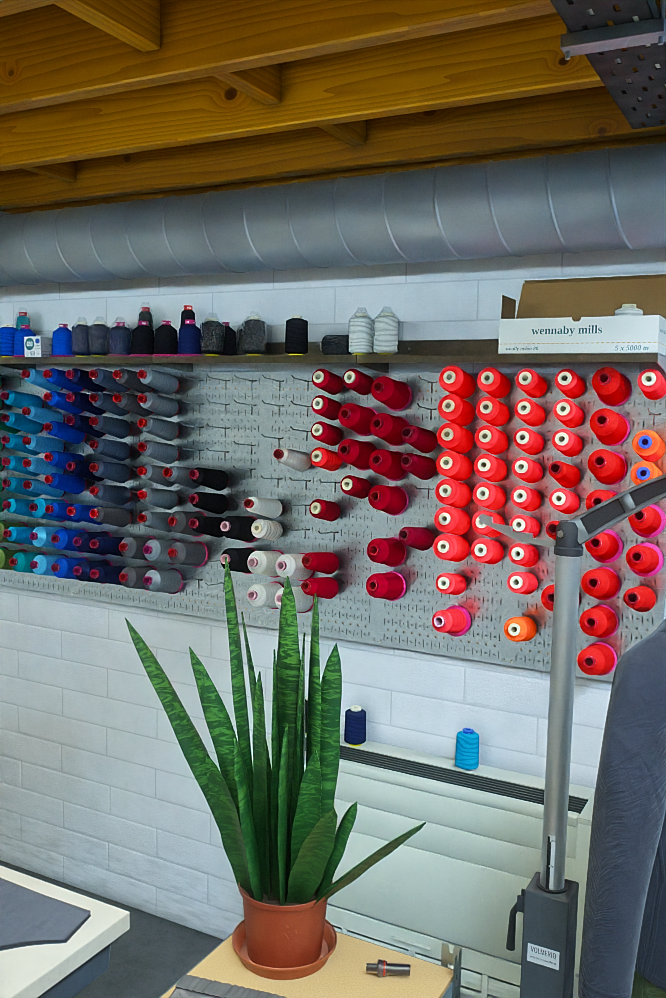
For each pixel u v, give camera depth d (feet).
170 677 10.292
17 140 8.190
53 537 10.257
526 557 7.775
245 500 8.855
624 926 4.354
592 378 7.375
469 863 8.032
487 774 8.363
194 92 7.255
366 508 8.872
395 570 8.779
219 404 9.589
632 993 4.885
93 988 9.353
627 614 7.778
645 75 5.006
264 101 6.858
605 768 4.368
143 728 10.546
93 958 6.176
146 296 10.019
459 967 4.985
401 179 7.328
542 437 7.998
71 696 11.052
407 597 8.743
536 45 5.968
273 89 6.782
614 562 7.793
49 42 6.326
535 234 6.879
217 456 9.656
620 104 5.487
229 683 9.911
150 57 5.934
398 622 8.810
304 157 8.216
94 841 11.068
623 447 7.680
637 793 4.321
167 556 9.749
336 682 5.134
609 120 6.958
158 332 9.231
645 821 4.320
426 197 7.150
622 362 7.695
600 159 6.586
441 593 8.646
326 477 9.054
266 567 9.025
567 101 7.093
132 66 6.008
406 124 7.732
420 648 8.722
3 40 6.527
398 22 5.115
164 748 10.425
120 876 10.918
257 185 9.050
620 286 7.579
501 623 8.317
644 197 6.396
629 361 7.031
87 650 10.864
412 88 6.394
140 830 10.701
